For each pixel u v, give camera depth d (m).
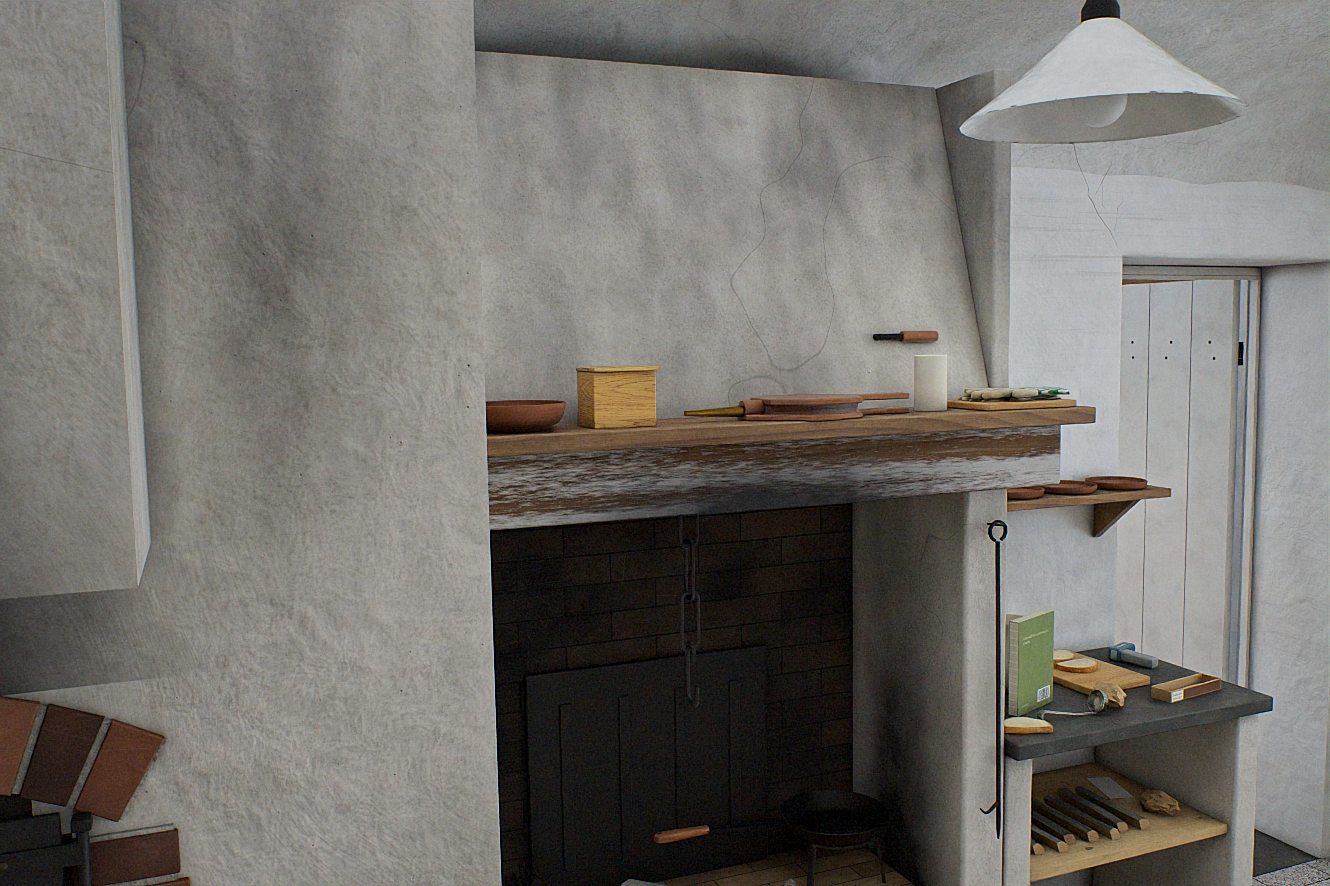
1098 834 2.947
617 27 2.504
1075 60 1.199
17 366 1.065
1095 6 1.244
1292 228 3.595
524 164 2.273
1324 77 3.243
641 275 2.316
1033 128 1.395
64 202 1.069
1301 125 3.453
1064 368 3.293
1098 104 1.245
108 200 1.083
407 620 1.504
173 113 1.350
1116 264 3.335
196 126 1.360
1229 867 2.992
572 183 2.303
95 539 1.102
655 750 2.837
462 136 1.481
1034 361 3.249
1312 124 3.462
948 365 2.545
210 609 1.410
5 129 1.045
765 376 2.370
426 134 1.463
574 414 2.201
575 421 2.199
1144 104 1.339
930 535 2.696
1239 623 4.164
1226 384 4.108
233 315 1.393
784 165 2.498
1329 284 3.759
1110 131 1.393
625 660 2.809
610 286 2.285
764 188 2.467
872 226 2.549
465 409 1.511
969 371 2.562
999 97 1.243
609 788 2.798
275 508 1.430
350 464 1.461
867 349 2.476
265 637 1.438
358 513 1.469
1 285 1.054
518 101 2.297
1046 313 3.252
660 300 2.319
